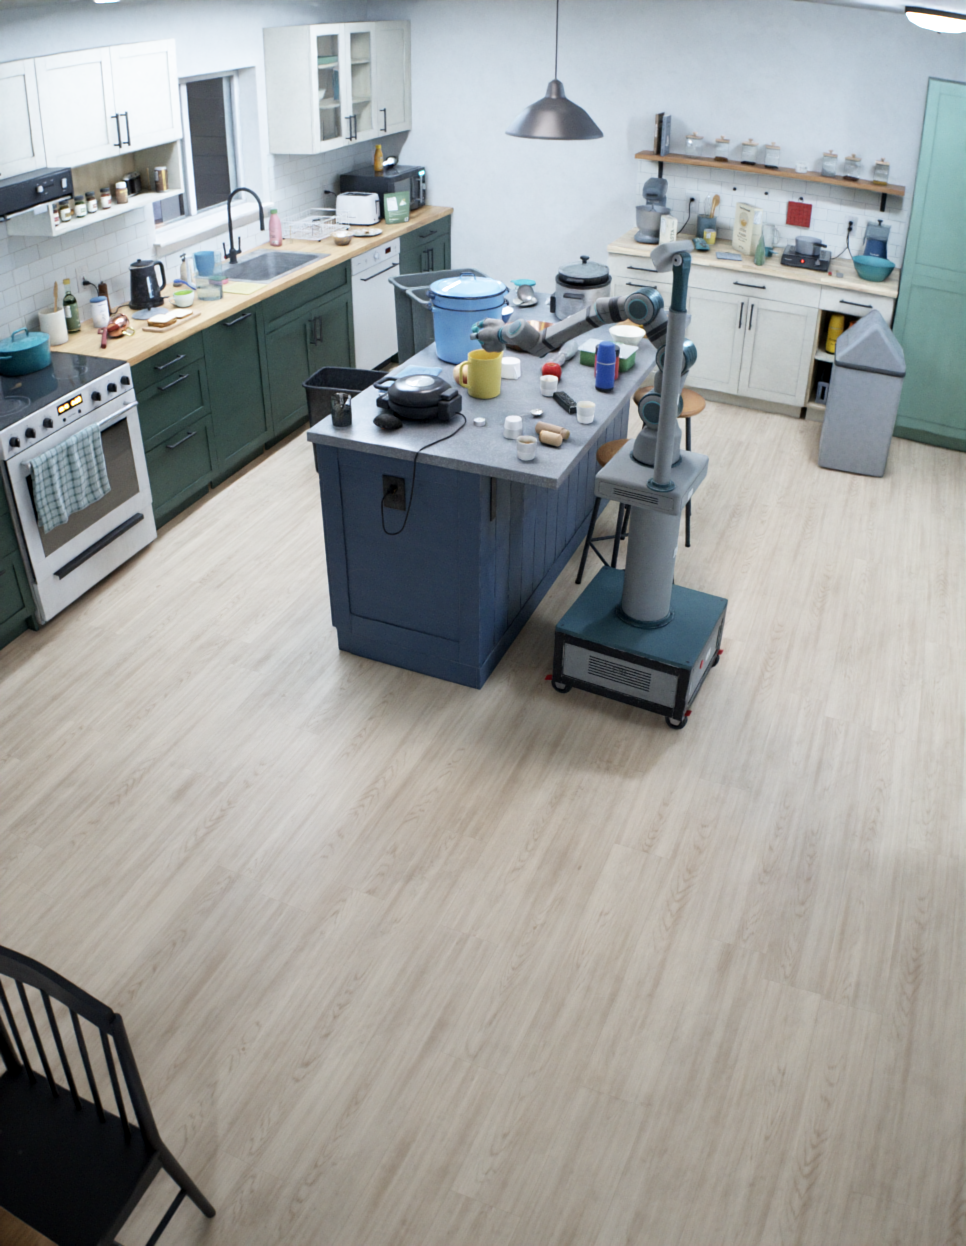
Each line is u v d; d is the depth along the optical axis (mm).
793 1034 2397
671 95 5535
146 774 3216
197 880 2841
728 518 4709
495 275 6657
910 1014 2422
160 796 3132
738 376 5729
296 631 3914
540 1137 2177
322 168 6014
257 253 5447
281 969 2585
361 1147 2148
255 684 3631
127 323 4233
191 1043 2371
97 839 2960
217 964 2589
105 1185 1613
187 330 4296
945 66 4785
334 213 6292
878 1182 2022
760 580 4246
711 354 5735
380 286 5895
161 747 3331
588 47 5565
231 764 3269
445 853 2956
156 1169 1705
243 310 4685
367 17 5977
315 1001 2501
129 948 2617
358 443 3240
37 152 3532
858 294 5172
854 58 4980
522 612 3886
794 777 3221
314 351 5391
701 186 5761
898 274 5385
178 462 4527
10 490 3557
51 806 3071
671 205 5903
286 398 5262
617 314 2960
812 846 2959
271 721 3458
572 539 4341
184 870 2872
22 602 3767
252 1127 2179
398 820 3070
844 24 4896
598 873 2889
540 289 6581
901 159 5179
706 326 5656
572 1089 2288
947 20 3392
